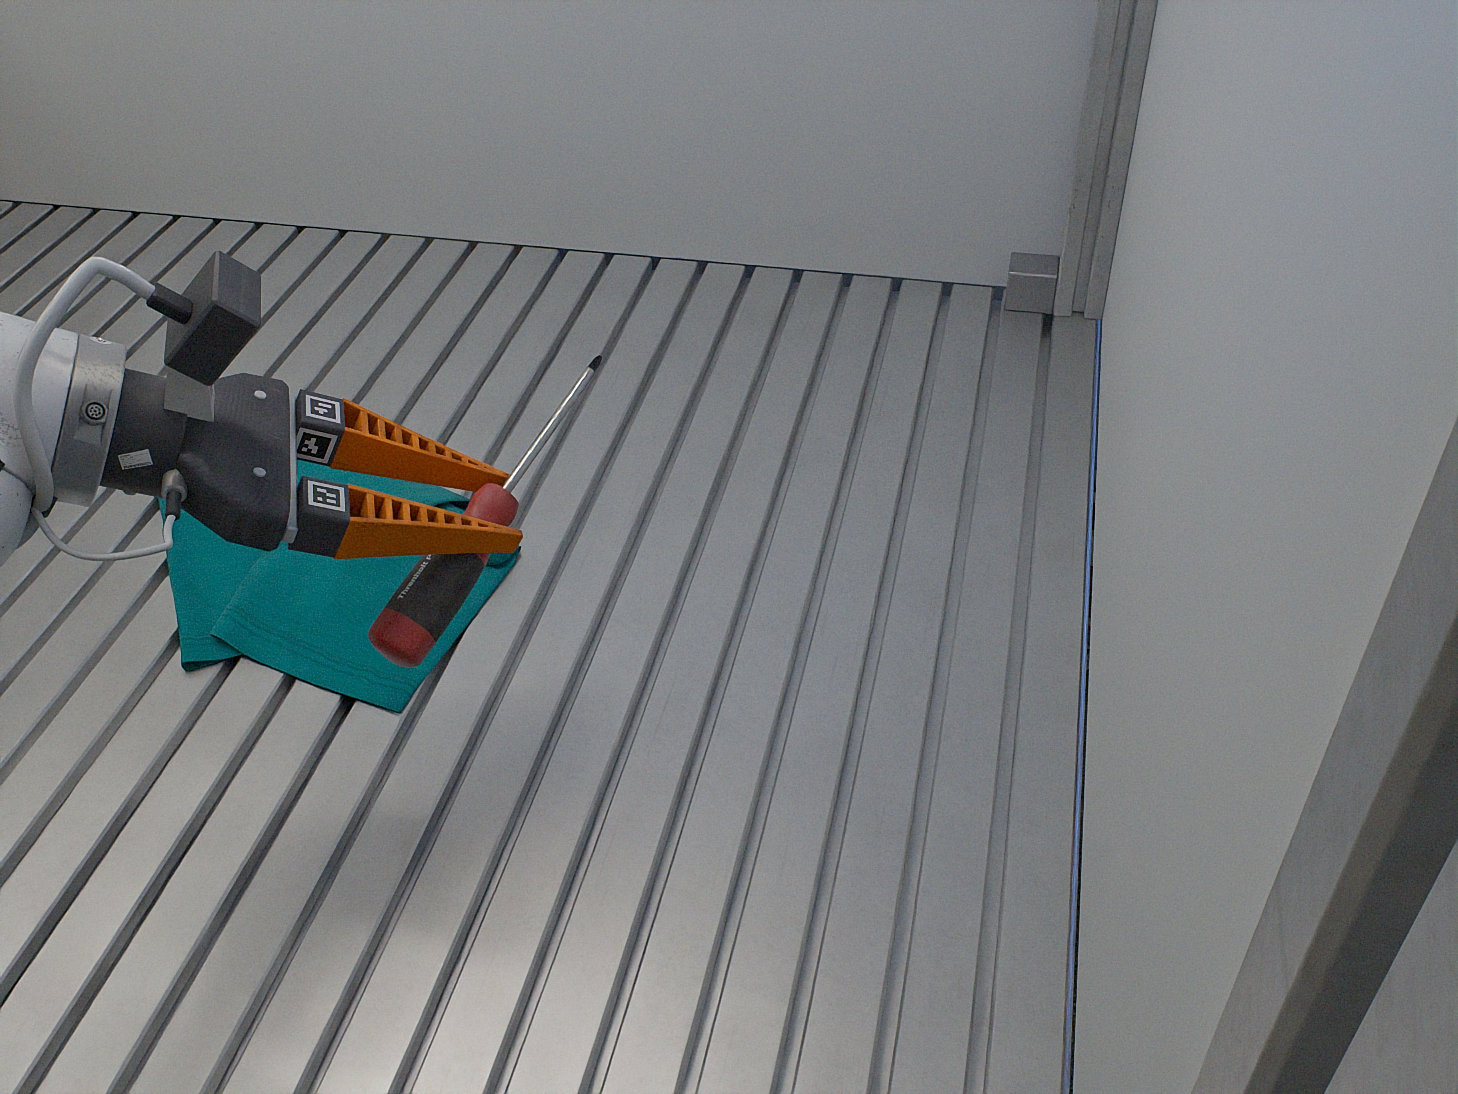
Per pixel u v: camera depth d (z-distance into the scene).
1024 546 0.928
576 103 1.142
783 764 0.774
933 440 1.002
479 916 0.718
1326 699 0.269
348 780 0.775
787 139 1.121
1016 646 0.857
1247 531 0.374
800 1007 0.673
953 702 0.806
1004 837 0.746
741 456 0.994
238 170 1.261
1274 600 0.329
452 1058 0.645
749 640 0.851
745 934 0.691
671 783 0.766
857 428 1.037
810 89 1.089
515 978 0.676
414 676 0.832
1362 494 0.262
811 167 1.132
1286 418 0.341
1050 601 0.869
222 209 1.293
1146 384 0.697
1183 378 0.552
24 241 1.279
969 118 1.075
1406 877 0.099
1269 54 0.440
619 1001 0.678
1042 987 0.664
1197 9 0.681
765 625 0.860
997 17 1.021
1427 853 0.097
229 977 0.681
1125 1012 0.489
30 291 1.207
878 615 0.881
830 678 0.824
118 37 1.198
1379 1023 0.090
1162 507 0.567
